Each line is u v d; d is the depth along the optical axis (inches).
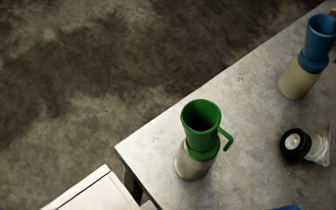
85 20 78.39
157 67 75.36
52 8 78.83
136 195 40.79
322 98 34.33
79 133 67.71
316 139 29.92
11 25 75.95
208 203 29.08
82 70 73.25
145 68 74.97
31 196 62.08
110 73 73.63
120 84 72.84
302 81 34.88
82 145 66.81
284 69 35.23
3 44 73.86
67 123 68.27
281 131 32.42
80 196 28.26
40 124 67.62
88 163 65.55
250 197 29.64
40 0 79.40
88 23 78.14
